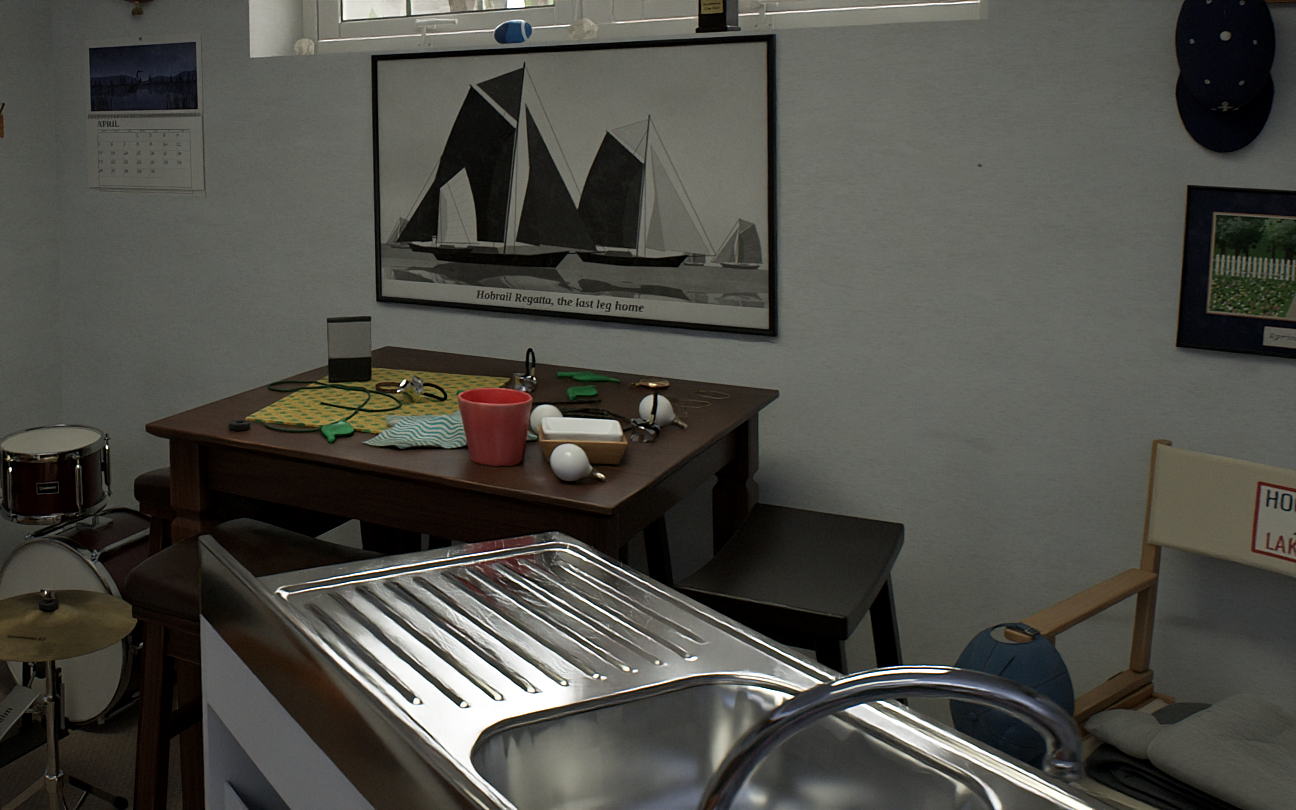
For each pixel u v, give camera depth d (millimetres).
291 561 2012
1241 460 1938
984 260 2296
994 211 2283
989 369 2298
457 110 2889
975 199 2301
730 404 2258
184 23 3367
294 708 1253
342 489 2021
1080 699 1968
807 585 1842
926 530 2372
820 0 2670
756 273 2524
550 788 1199
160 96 3426
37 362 3624
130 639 2860
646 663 1303
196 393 3404
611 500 1735
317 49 3409
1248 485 1927
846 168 2428
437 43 3194
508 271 2835
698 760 1260
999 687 742
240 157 3278
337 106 3094
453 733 1169
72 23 3610
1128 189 2153
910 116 2359
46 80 3642
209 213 3348
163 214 3443
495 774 1174
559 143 2750
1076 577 2221
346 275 3102
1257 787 1611
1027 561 2269
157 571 1977
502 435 1889
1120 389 2171
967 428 2324
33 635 2341
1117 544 2180
